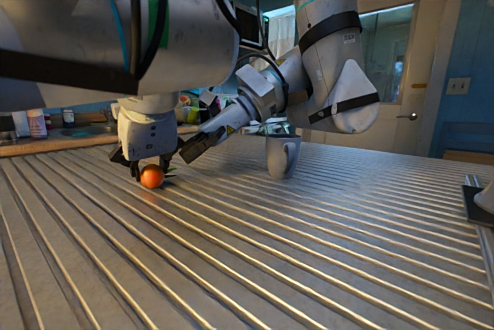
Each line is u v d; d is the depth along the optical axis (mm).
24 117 1142
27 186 515
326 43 394
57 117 1544
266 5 2511
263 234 345
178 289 235
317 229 354
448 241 315
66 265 268
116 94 201
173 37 194
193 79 233
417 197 458
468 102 1656
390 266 268
